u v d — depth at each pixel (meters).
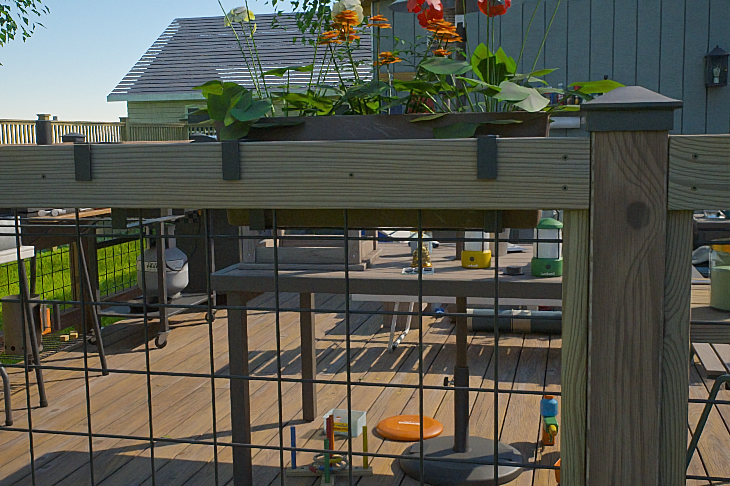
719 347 2.936
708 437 3.359
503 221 1.209
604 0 7.799
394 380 4.216
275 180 1.163
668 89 7.768
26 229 3.785
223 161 1.169
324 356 4.700
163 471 3.107
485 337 5.081
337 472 3.035
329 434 3.033
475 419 3.617
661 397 1.083
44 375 4.410
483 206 1.103
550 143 1.074
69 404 3.916
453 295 2.592
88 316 5.358
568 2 7.873
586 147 1.065
